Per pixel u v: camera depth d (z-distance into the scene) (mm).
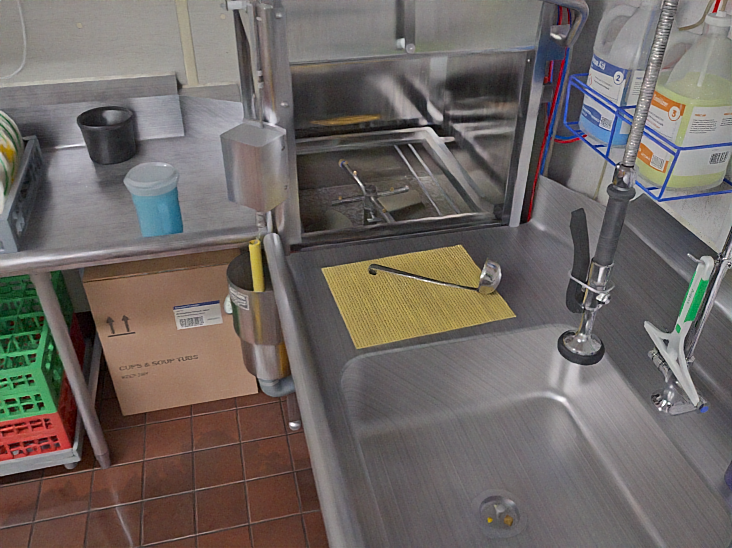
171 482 2094
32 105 2018
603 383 1356
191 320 2152
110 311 2057
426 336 1377
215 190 1889
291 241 1633
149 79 2105
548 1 1334
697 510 1115
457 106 2046
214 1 2033
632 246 1465
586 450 1401
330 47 1358
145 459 2167
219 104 2079
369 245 1659
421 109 2201
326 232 1705
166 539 1932
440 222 1752
